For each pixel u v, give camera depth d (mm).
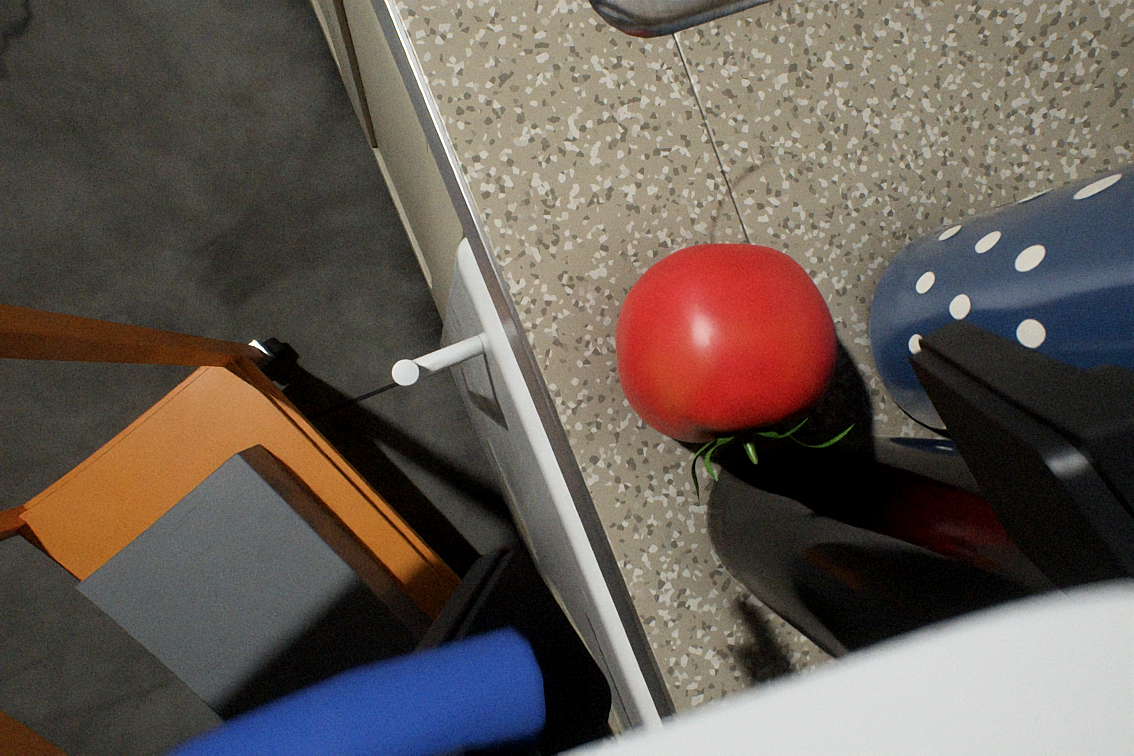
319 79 1048
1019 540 80
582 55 212
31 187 975
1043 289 163
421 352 1082
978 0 239
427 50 202
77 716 995
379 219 1068
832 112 229
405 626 769
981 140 241
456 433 1095
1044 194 186
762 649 226
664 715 236
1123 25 248
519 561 101
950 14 237
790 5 226
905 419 236
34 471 978
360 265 1063
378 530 860
